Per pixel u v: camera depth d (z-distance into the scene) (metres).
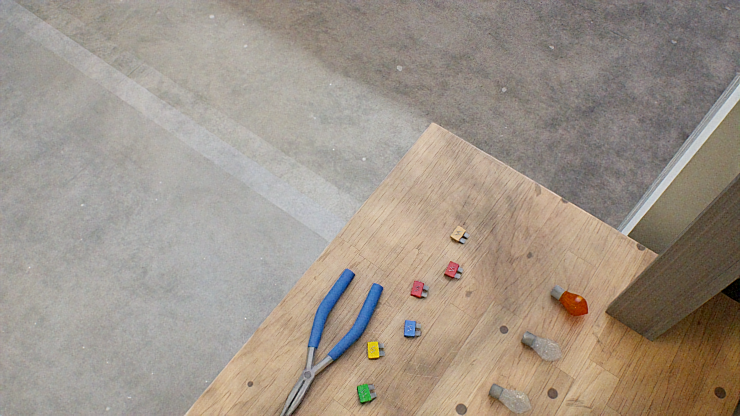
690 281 0.599
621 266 0.771
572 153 1.885
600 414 0.684
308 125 1.925
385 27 2.126
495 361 0.712
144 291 1.659
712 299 0.750
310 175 1.838
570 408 0.687
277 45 2.083
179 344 1.591
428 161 0.842
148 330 1.607
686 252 0.573
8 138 1.894
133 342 1.591
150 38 2.095
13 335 1.595
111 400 1.520
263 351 0.716
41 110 1.946
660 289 0.640
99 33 2.106
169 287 1.665
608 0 2.206
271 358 0.712
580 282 0.760
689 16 2.175
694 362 0.712
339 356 0.714
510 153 1.883
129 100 1.967
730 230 0.517
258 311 1.636
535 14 2.166
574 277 0.763
